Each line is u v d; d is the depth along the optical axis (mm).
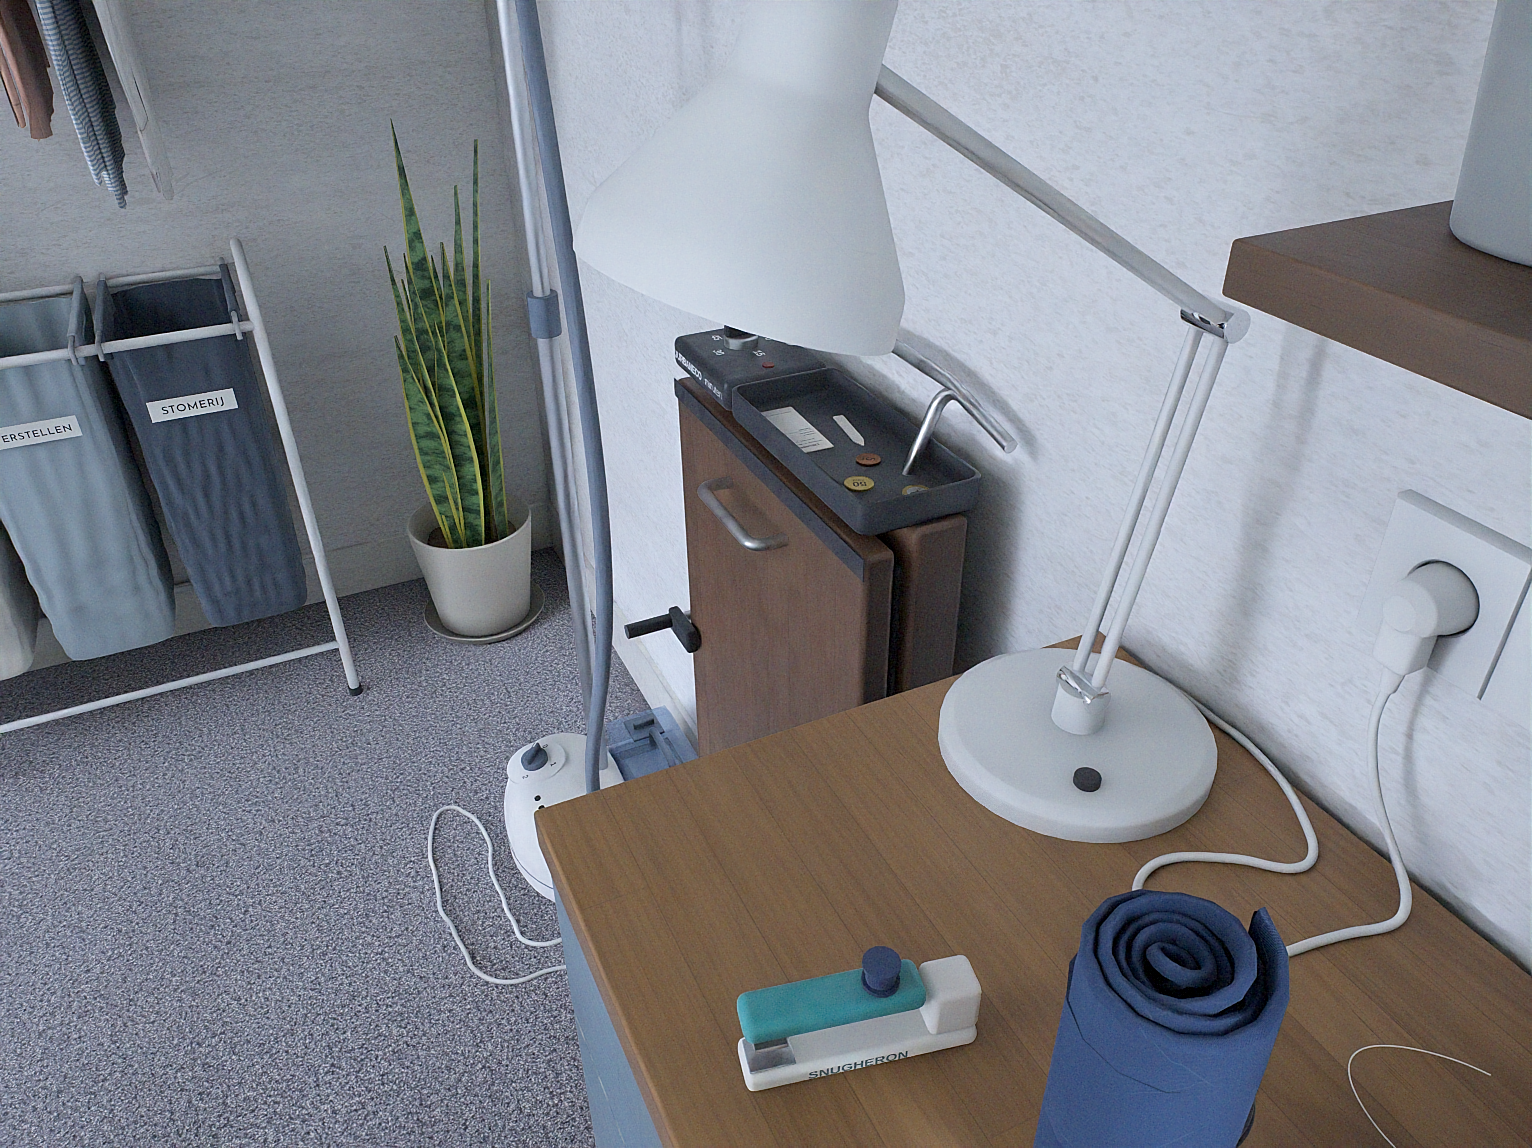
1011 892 620
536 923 1736
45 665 2298
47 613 1943
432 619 2410
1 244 1925
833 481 875
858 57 406
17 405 1747
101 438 1830
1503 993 561
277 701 2198
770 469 993
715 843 653
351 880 1814
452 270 2270
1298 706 688
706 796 685
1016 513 911
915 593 900
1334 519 630
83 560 1906
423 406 2088
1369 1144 498
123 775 2028
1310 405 626
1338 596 640
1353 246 370
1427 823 623
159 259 2038
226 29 1912
